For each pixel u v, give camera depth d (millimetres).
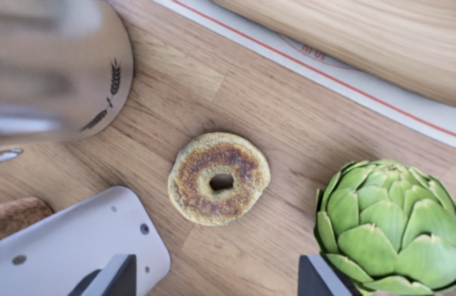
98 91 266
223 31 287
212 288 316
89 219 261
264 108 286
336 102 271
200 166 276
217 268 313
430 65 202
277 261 297
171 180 281
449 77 202
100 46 256
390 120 261
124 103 322
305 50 271
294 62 274
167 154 315
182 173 279
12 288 197
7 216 312
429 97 224
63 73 221
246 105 290
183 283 324
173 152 313
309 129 278
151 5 305
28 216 326
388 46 205
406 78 216
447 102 220
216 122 299
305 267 97
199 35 295
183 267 322
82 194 345
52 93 220
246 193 273
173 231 321
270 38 277
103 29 264
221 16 286
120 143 327
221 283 313
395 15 200
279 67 280
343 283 91
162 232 324
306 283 96
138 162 324
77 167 343
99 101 275
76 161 343
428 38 197
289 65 275
